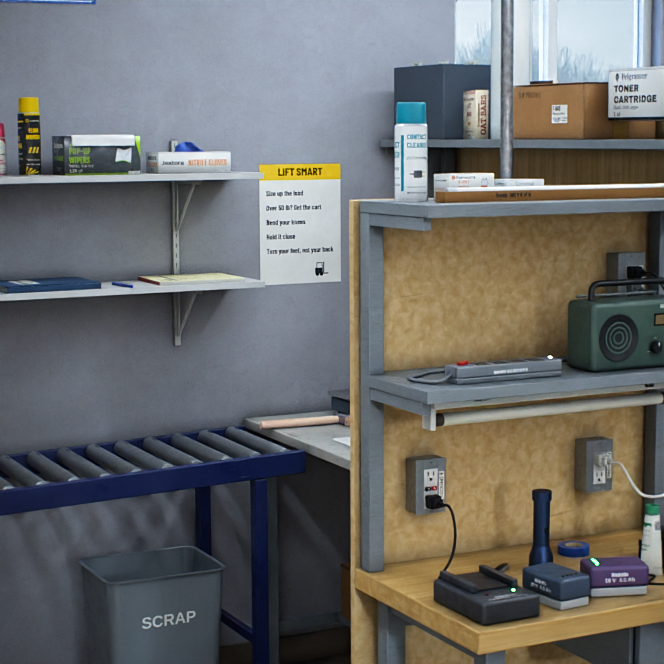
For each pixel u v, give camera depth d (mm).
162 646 4764
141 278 4978
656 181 4493
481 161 5327
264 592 4777
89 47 4884
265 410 5293
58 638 5048
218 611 4836
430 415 3135
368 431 3269
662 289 3570
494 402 3183
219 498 5252
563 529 3581
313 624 5363
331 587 5482
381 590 3238
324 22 5236
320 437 4904
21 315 4880
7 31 4763
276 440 5216
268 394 5292
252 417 5274
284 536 5377
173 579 4745
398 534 3385
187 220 5094
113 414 5051
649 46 5914
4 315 4855
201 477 4647
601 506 3623
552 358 3239
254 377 5262
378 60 5342
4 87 4778
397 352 3335
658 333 3327
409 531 3396
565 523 3582
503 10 3401
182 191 5075
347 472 5461
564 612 3020
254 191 5189
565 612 3020
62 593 5038
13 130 4805
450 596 3035
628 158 4602
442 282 3366
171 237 5075
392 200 3225
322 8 5227
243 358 5236
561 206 3133
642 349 3312
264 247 5225
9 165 4812
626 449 3638
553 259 3488
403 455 3369
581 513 3599
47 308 4915
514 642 2939
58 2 4822
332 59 5264
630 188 3292
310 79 5236
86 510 5045
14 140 4810
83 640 5088
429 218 3022
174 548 5057
